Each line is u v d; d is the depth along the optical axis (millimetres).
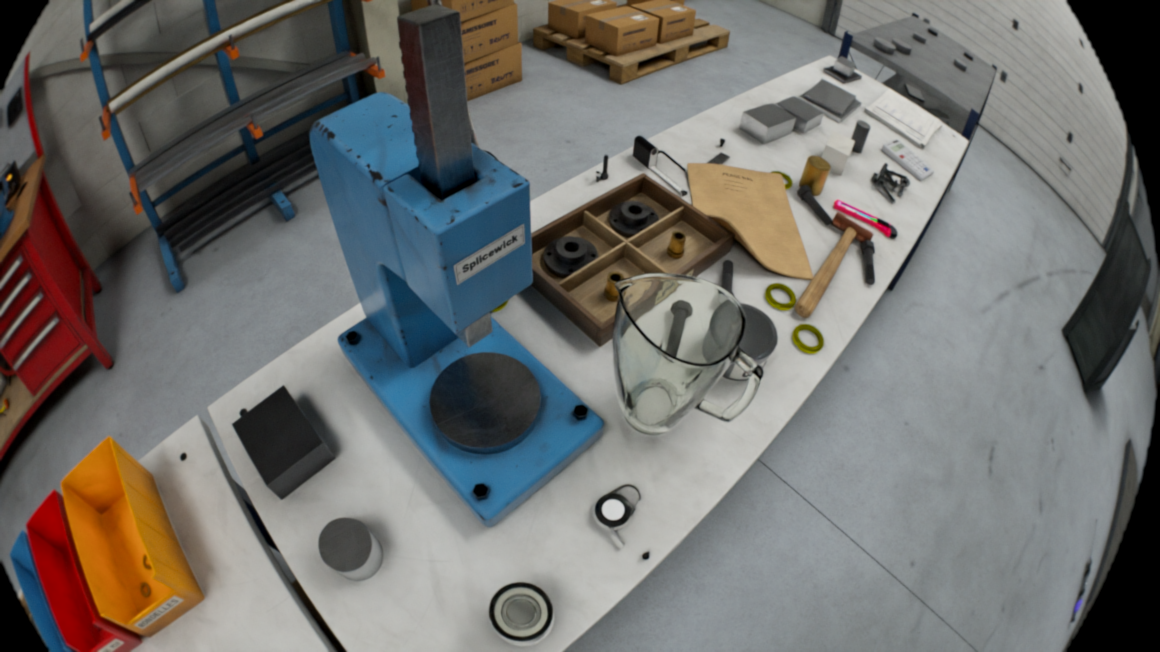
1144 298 2057
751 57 3472
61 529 503
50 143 1480
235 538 606
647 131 2723
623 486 669
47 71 1159
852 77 1473
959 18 2876
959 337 1920
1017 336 1927
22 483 1302
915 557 1363
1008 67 2725
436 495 668
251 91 2353
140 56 1669
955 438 1623
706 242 951
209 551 588
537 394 688
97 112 1668
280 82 2174
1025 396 1717
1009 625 1099
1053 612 1027
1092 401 1656
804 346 808
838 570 1370
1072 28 1514
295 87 2090
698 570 1403
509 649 549
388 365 734
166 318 1926
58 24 1027
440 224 385
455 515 652
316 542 617
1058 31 1830
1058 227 2575
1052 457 1510
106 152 1848
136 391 1694
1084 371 1711
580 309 801
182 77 1980
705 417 742
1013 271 2213
